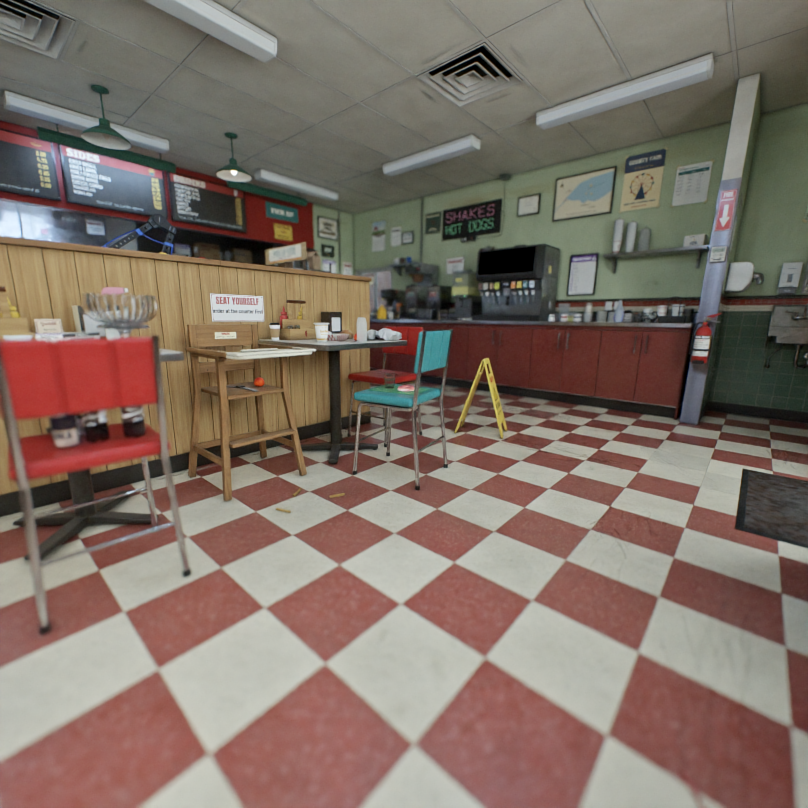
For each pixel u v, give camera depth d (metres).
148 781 0.784
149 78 3.093
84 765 0.811
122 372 1.182
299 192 5.885
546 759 0.831
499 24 2.487
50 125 3.877
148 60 2.875
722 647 1.122
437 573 1.434
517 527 1.757
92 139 3.353
